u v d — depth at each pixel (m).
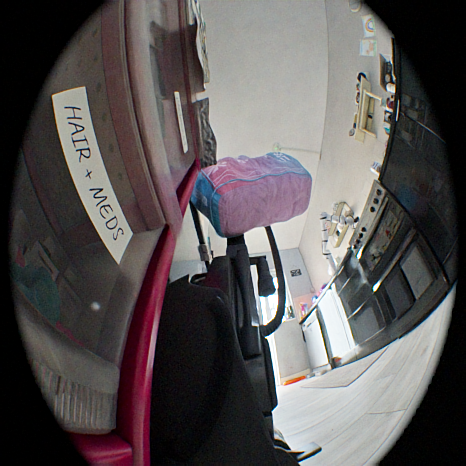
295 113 1.650
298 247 3.480
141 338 0.077
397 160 0.372
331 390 0.530
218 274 0.347
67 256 0.146
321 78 1.214
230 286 0.325
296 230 3.129
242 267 0.351
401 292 0.509
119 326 0.079
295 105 1.572
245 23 0.828
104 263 0.201
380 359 0.382
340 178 1.609
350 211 1.463
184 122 0.231
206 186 0.418
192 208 0.677
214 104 1.584
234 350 0.182
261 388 0.207
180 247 0.488
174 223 0.161
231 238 0.486
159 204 0.130
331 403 0.360
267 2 0.554
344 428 0.140
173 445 0.071
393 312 0.463
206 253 0.880
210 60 1.177
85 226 0.129
